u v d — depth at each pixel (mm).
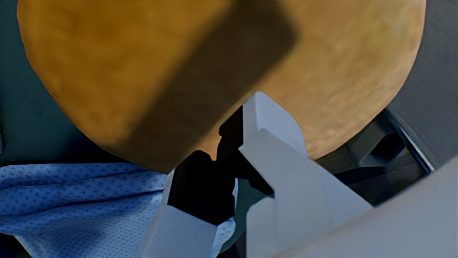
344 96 144
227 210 72
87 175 250
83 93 109
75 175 245
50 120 208
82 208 222
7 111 186
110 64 103
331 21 107
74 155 246
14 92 177
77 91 108
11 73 165
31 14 79
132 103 120
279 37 109
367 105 154
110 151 144
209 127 141
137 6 88
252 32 105
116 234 340
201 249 72
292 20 104
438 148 809
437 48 820
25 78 173
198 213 72
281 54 116
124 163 264
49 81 102
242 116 61
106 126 127
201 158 78
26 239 283
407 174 2963
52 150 233
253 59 115
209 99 127
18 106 187
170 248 67
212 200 71
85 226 293
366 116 162
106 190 239
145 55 103
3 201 195
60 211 210
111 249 360
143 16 91
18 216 199
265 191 64
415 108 916
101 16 87
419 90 901
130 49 100
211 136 147
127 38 96
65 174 240
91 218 224
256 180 61
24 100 186
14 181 221
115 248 362
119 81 110
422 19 113
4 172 215
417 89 910
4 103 179
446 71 787
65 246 311
